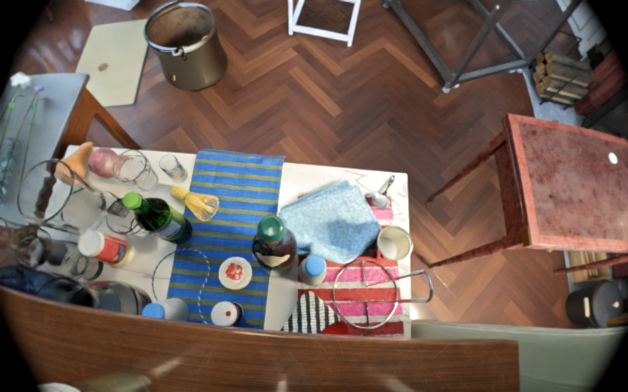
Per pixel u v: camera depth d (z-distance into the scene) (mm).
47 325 217
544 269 1505
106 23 1893
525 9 2286
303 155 1632
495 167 1696
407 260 664
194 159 712
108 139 1586
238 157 721
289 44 1902
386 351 233
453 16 2136
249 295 614
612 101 1586
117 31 1863
